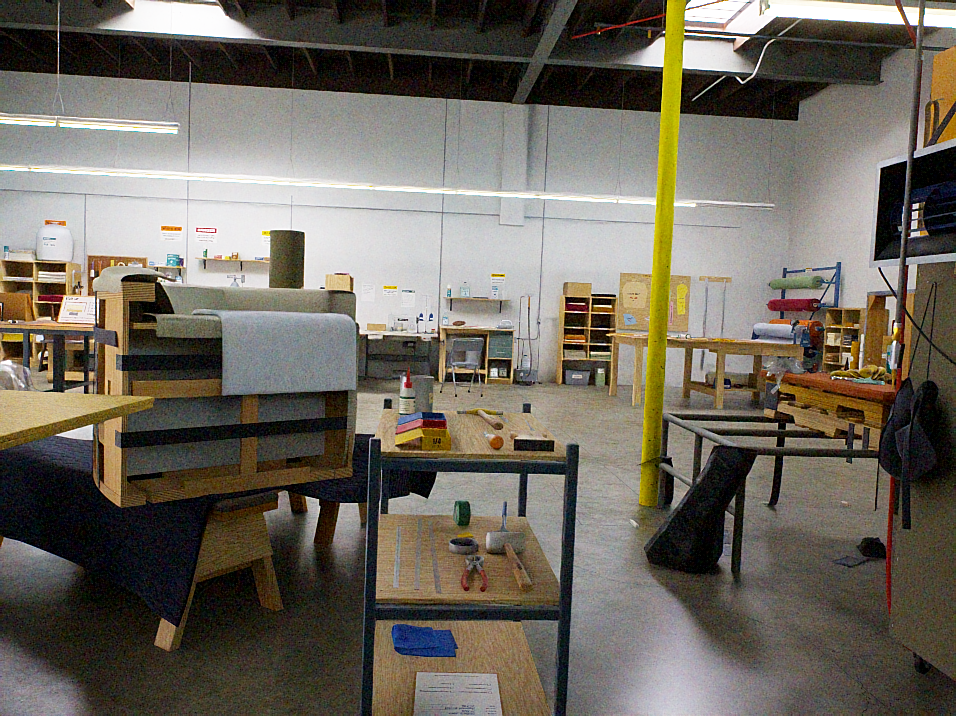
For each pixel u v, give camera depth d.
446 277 12.998
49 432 1.661
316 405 3.203
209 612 2.962
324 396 3.225
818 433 4.273
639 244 13.214
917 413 2.479
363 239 12.850
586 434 7.702
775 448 3.666
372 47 10.252
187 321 2.629
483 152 12.907
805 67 10.794
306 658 2.613
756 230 13.355
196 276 12.682
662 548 3.726
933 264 2.586
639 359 10.220
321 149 12.701
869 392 3.690
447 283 13.006
